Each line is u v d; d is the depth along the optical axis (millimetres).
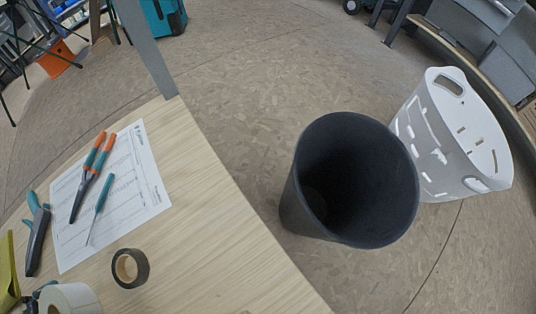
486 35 558
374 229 203
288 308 181
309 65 733
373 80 715
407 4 632
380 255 392
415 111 337
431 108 277
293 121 584
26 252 145
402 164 200
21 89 813
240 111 598
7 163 456
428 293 323
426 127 300
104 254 194
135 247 206
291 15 1013
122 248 189
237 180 487
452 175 263
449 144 246
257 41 820
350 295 349
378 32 1008
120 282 166
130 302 168
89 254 189
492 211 418
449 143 246
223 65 719
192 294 185
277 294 190
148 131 297
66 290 122
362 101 644
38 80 826
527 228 340
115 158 269
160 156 274
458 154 231
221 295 187
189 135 294
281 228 431
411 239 406
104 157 260
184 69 710
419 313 298
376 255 393
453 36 797
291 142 546
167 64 734
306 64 736
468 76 850
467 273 326
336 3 1250
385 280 359
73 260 179
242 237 223
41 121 594
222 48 787
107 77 718
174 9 726
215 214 236
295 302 185
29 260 140
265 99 626
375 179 259
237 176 492
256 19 961
